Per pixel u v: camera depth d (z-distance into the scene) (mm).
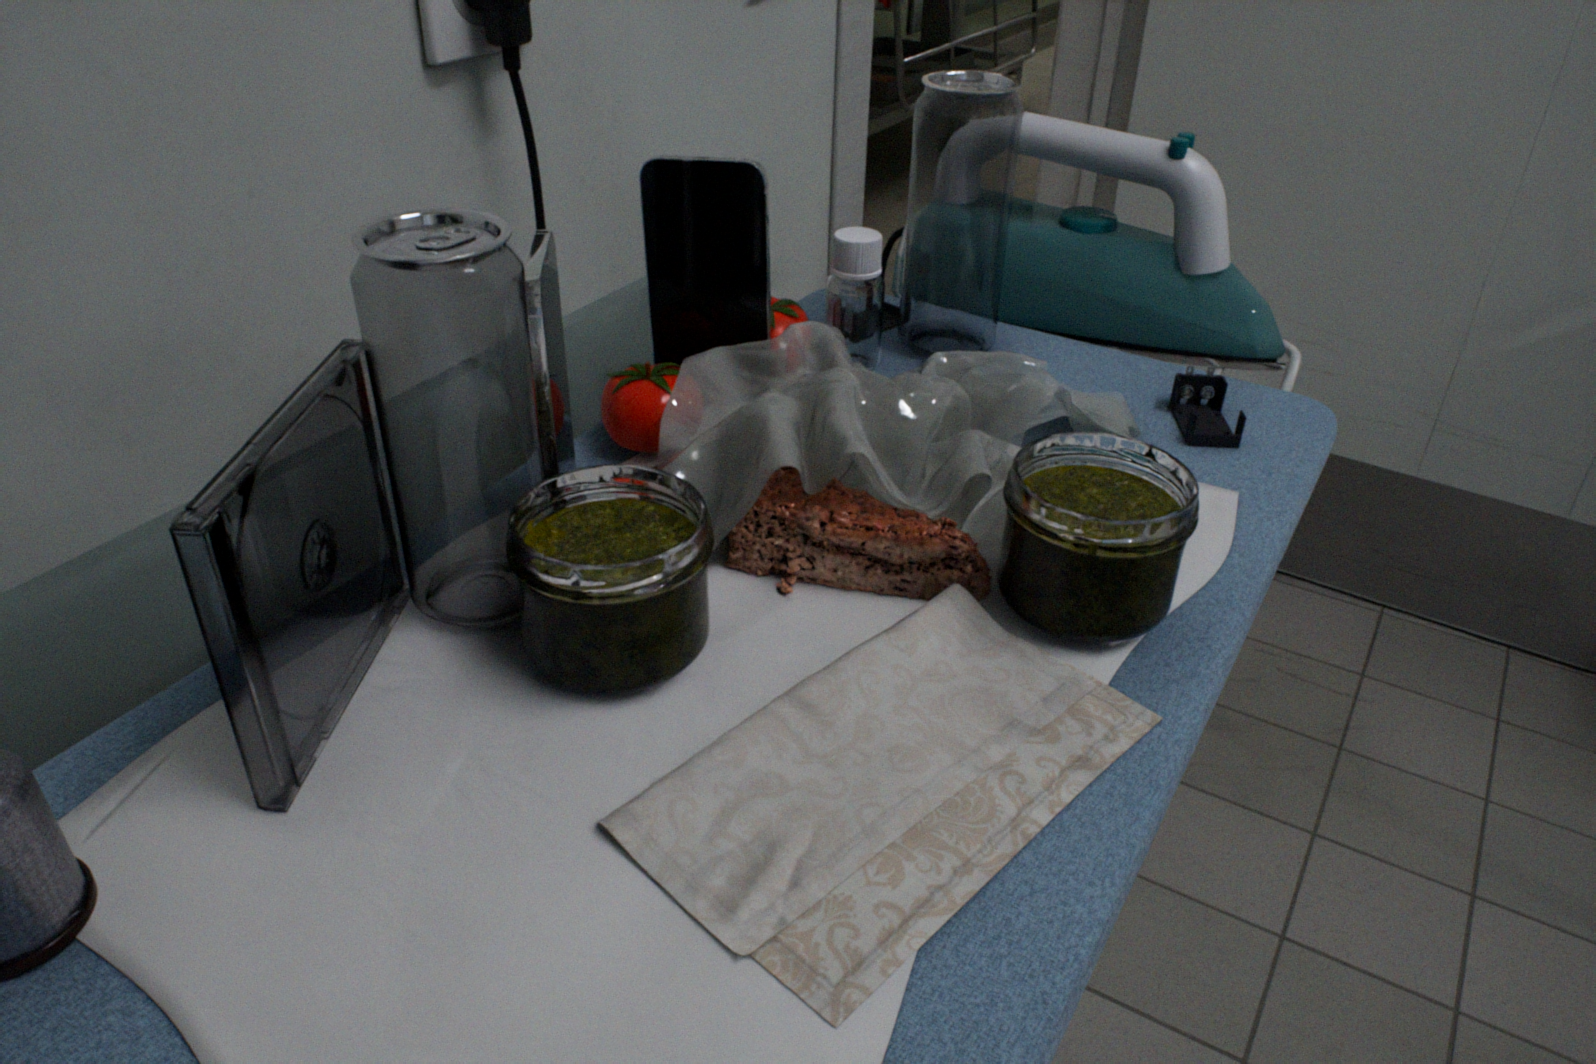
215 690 489
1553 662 1945
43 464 555
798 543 552
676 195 651
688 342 696
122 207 551
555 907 400
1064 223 839
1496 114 1644
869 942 390
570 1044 358
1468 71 1639
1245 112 1820
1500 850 1597
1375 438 1936
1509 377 1785
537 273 490
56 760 454
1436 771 1723
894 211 3837
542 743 467
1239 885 1536
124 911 393
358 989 371
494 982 375
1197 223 791
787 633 530
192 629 627
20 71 496
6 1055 350
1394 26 1663
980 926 399
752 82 968
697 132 923
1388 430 1918
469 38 685
